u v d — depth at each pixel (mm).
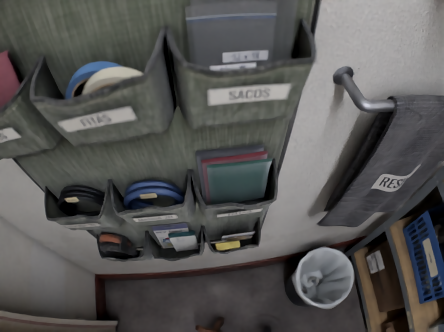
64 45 268
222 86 272
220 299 1310
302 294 1003
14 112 245
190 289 1342
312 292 1267
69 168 470
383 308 1057
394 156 456
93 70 279
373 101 341
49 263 863
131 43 291
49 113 252
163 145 458
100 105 256
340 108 452
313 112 453
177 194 518
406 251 904
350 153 585
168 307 1281
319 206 824
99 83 273
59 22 241
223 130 449
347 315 1208
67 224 510
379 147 410
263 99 297
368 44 336
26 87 250
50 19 233
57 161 446
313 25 297
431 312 725
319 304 974
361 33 320
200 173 533
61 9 228
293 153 550
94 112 263
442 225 837
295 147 533
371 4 278
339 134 517
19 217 637
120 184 536
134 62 314
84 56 288
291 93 306
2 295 521
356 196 571
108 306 1263
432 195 1066
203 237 806
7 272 587
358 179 502
